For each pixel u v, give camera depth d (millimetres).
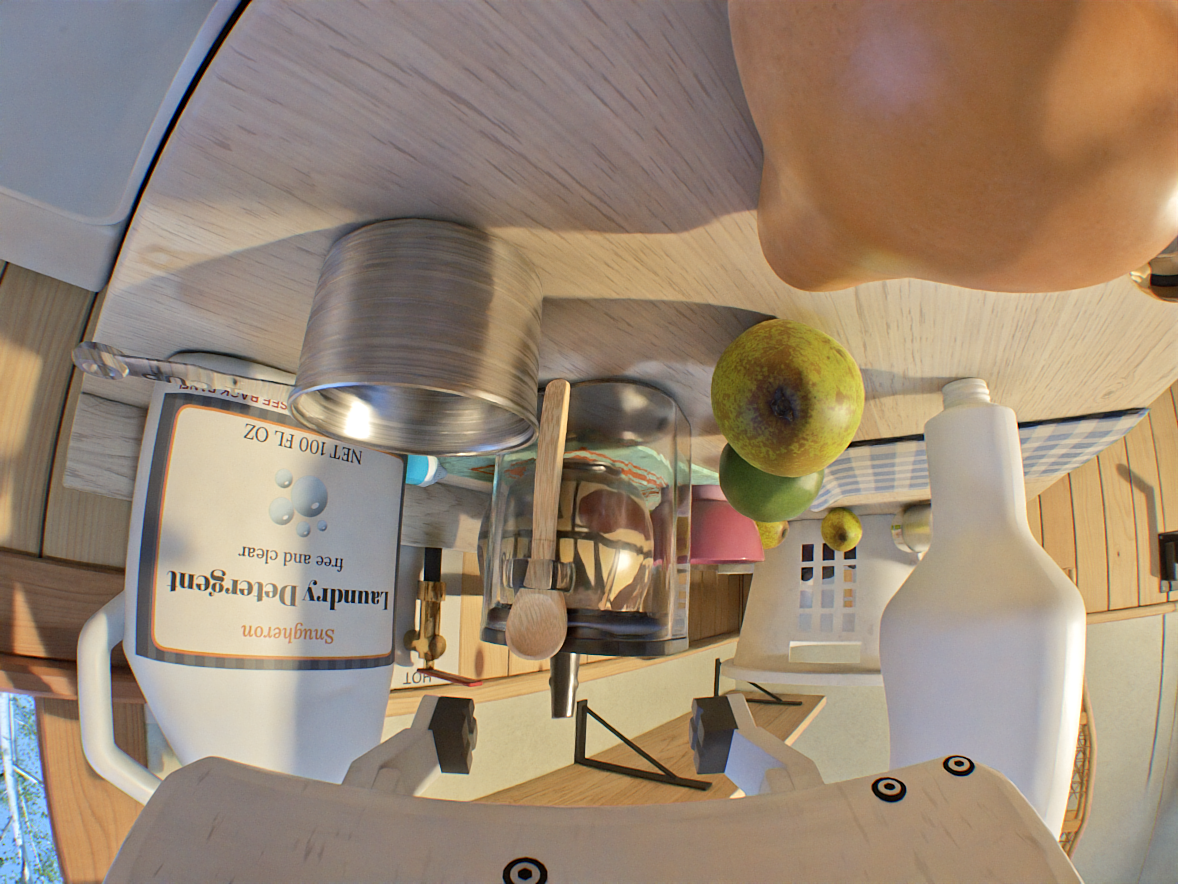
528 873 78
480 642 620
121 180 220
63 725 240
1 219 185
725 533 463
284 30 74
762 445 169
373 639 273
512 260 152
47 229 209
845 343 205
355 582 268
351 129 104
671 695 1027
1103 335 157
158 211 121
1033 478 455
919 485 463
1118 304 133
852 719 1127
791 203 74
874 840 77
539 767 686
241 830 78
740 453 187
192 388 216
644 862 81
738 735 125
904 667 197
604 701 833
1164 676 650
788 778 106
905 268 60
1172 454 734
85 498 293
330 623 252
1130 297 126
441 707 138
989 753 151
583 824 90
